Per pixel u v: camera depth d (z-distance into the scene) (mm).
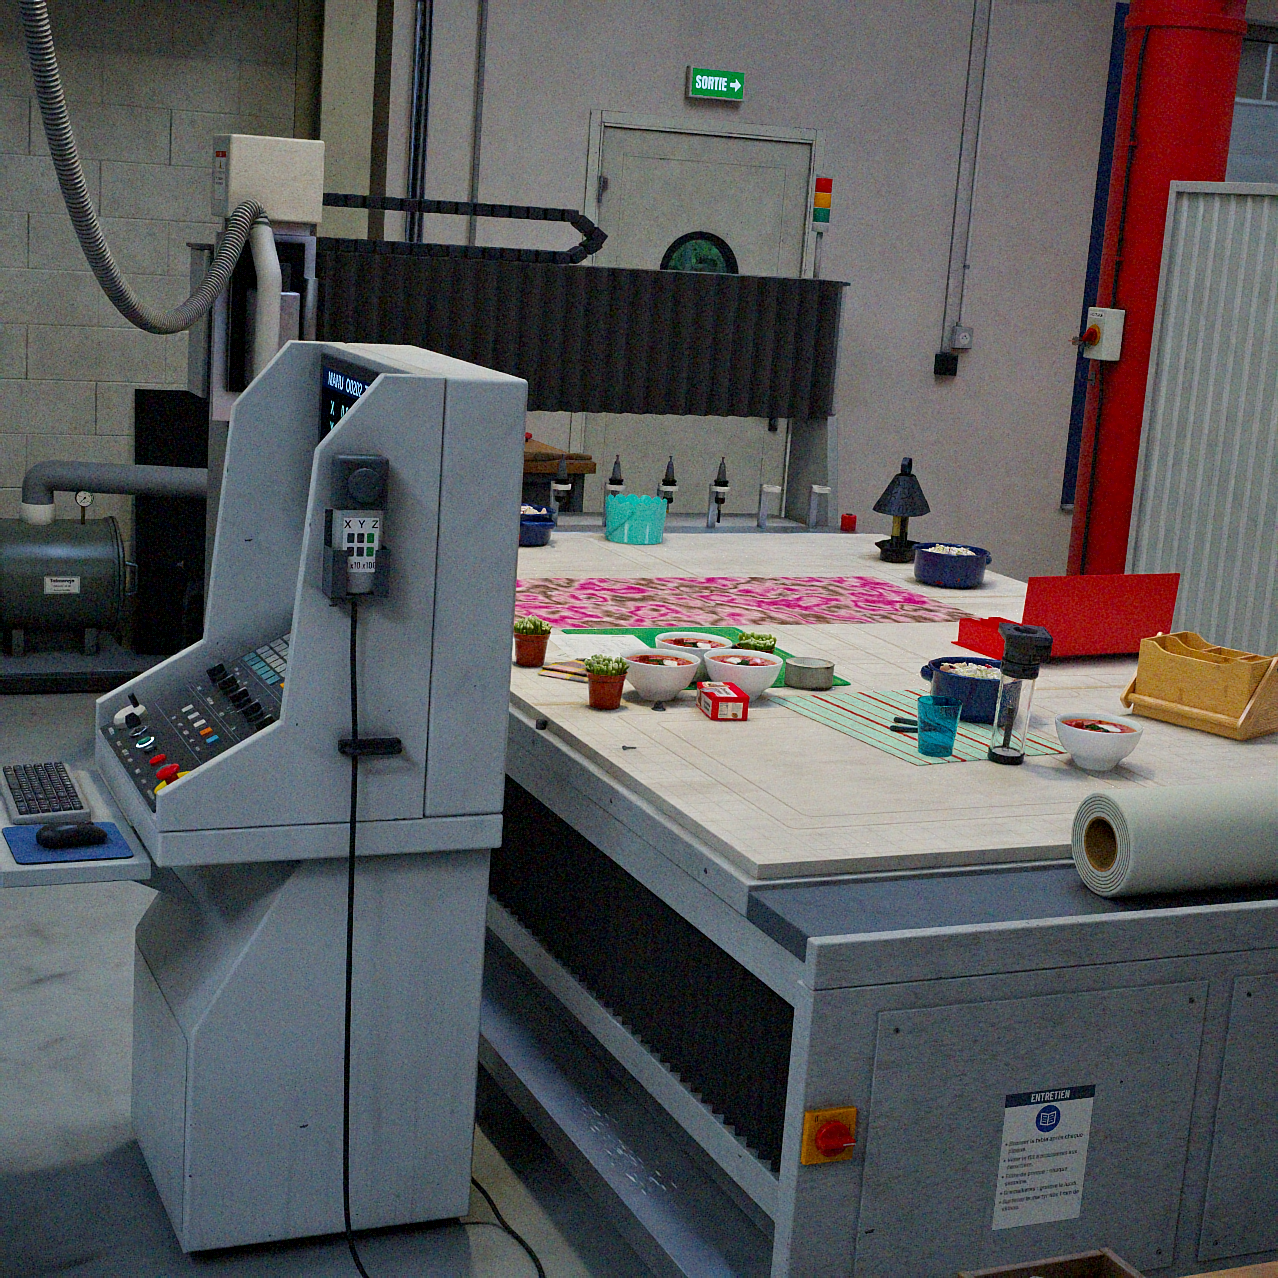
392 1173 3609
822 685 4470
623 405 6880
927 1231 3125
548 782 4035
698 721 4133
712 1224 3502
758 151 8359
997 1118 3131
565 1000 3984
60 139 4947
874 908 3196
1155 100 7723
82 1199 3717
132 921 5104
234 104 7777
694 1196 3597
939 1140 3098
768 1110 3236
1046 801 3732
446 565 3360
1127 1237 3282
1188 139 7715
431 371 3382
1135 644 5016
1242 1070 3302
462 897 3550
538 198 8047
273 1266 3534
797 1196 3027
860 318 8694
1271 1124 3350
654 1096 3603
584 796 3865
